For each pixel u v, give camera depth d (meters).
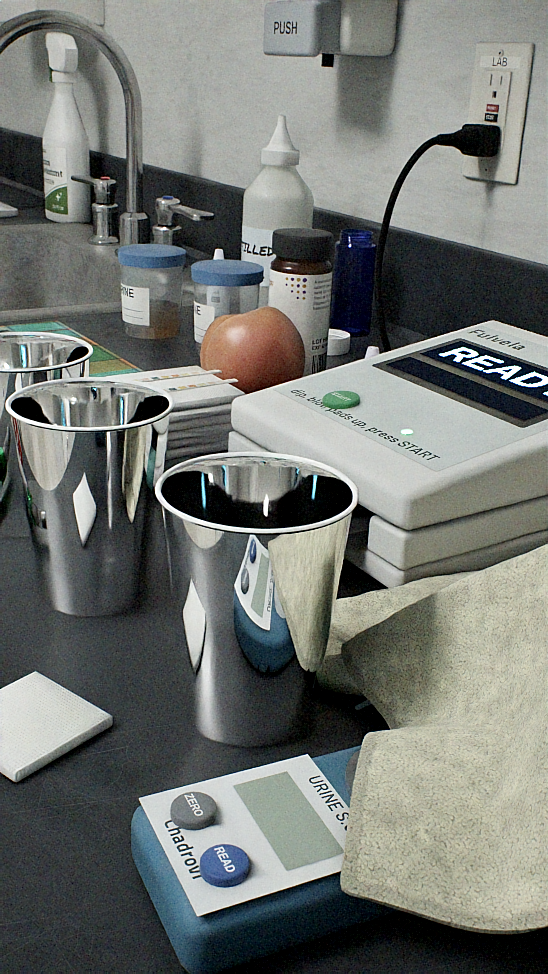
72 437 0.446
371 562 0.523
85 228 1.544
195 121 1.374
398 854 0.313
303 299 0.809
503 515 0.532
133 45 1.498
